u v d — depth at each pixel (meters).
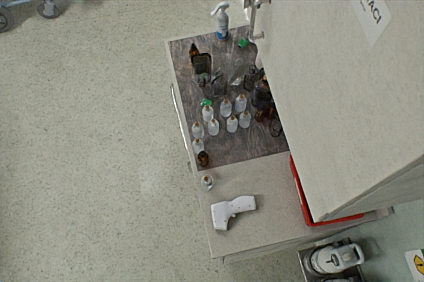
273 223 1.276
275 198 1.305
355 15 0.492
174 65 1.493
